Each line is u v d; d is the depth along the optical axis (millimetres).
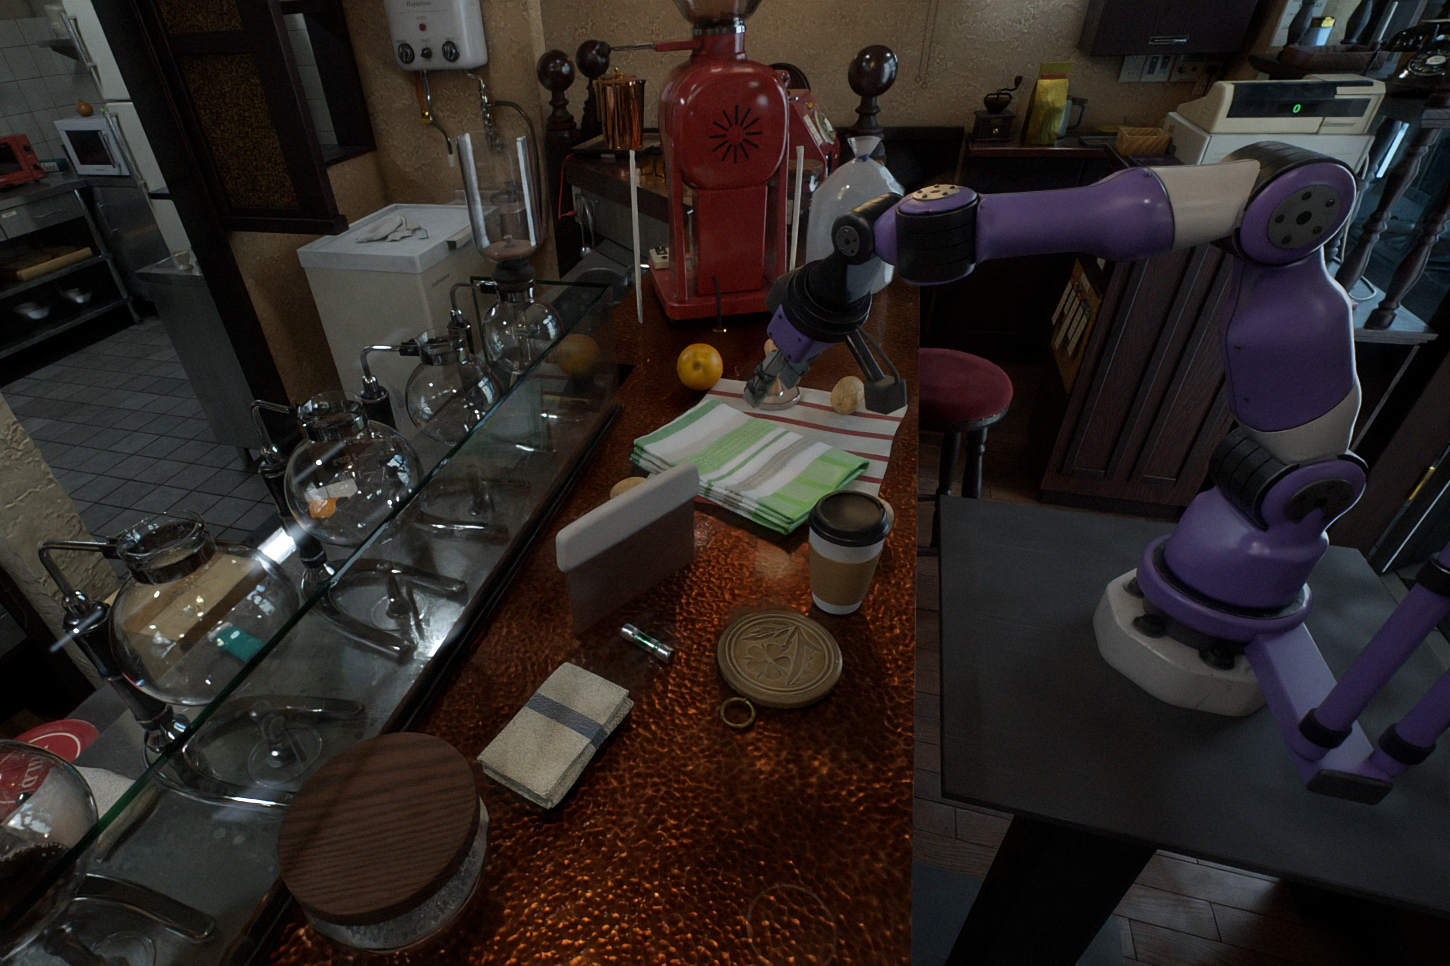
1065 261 2915
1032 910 919
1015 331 3134
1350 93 1635
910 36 2879
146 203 3779
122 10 1848
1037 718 641
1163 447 2173
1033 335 3114
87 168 3774
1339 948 1323
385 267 2151
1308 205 425
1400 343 1802
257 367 2446
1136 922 1376
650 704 594
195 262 2346
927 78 2941
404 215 2314
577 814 520
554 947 450
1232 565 583
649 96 3295
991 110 2811
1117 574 780
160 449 3042
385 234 2285
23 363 3871
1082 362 2103
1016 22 2756
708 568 724
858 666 614
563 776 526
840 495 635
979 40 2820
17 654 1655
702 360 980
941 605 758
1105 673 676
